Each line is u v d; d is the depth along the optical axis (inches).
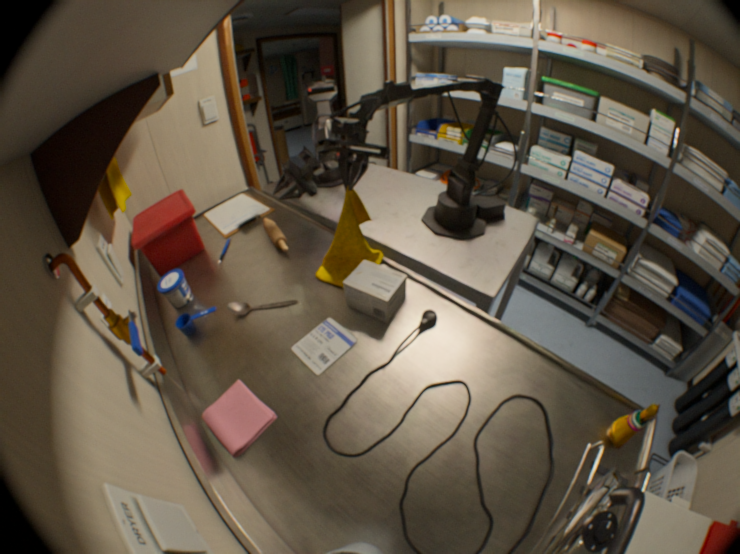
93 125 6.99
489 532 10.33
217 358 19.99
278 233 30.68
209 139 37.16
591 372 52.41
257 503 11.86
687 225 35.66
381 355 20.55
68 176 6.88
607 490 9.39
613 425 13.60
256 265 28.98
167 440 10.19
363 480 13.66
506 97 47.23
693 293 36.57
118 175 17.68
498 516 11.18
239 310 23.84
